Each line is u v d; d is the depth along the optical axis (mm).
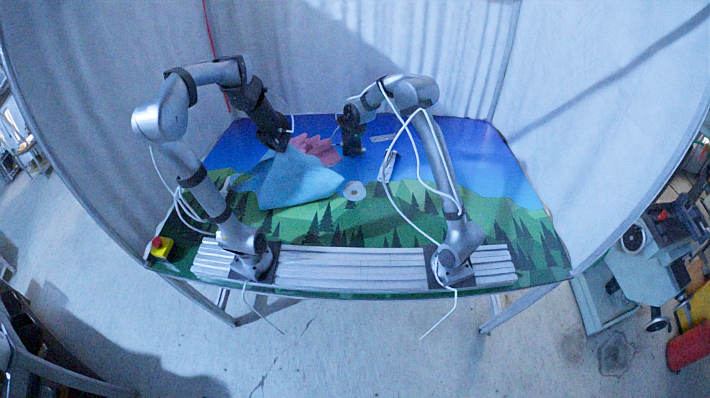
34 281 969
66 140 340
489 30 915
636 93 328
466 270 562
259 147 1077
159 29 608
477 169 949
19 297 634
